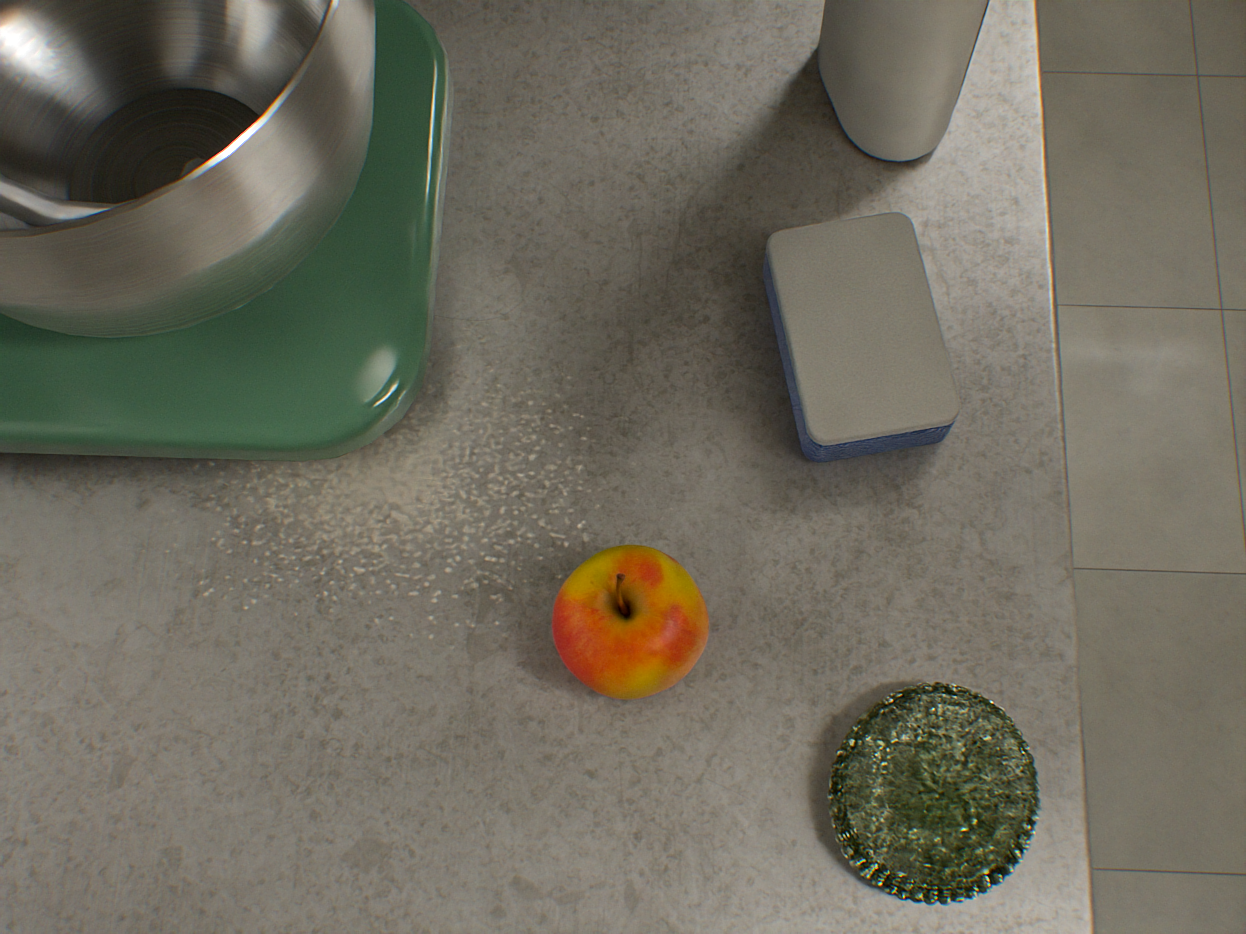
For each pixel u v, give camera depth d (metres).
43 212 0.516
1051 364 0.626
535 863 0.560
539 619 0.592
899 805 0.546
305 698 0.583
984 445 0.614
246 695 0.583
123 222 0.442
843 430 0.584
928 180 0.656
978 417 0.619
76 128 0.610
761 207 0.653
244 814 0.568
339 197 0.534
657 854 0.561
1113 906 1.379
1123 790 1.415
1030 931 0.550
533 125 0.668
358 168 0.546
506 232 0.650
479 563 0.600
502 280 0.643
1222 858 1.392
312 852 0.563
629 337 0.633
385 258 0.607
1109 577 1.485
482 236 0.650
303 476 0.614
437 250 0.625
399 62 0.638
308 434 0.583
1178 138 1.653
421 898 0.557
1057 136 1.655
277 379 0.589
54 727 0.580
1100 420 1.541
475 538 0.604
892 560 0.598
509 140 0.666
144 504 0.610
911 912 0.553
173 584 0.599
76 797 0.571
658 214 0.652
